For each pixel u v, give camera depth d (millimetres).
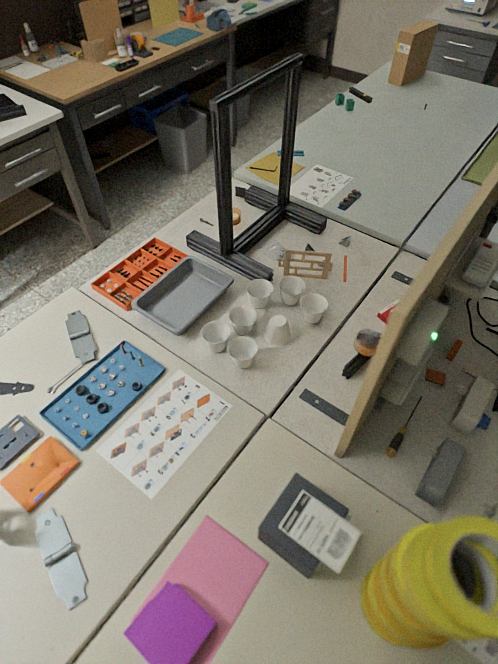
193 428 897
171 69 2354
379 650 663
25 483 813
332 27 3588
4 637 673
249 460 854
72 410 920
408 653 661
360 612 694
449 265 731
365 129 1716
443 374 1000
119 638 672
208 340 1050
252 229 1277
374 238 1320
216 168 998
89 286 1187
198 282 1192
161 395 947
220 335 1057
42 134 1867
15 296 2199
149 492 814
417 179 1490
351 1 3462
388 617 616
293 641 670
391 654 660
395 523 780
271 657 658
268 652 662
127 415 916
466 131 1707
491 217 987
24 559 742
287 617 690
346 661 655
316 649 664
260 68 3607
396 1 3277
